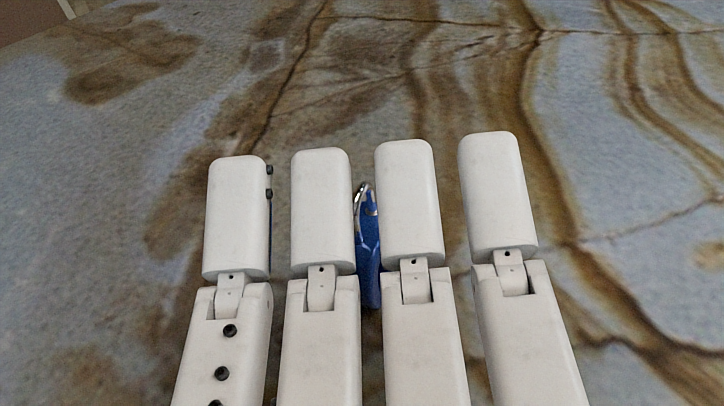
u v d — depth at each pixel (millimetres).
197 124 278
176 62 322
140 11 375
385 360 101
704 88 247
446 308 106
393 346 101
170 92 302
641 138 231
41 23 786
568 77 265
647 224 201
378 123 260
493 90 265
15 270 227
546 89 261
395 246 115
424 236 115
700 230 196
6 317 211
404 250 115
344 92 280
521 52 284
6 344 202
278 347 187
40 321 207
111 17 374
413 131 253
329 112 271
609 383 164
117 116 293
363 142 252
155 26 357
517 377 94
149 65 324
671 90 249
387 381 98
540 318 102
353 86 283
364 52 303
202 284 209
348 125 262
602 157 226
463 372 97
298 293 112
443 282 110
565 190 217
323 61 302
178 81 308
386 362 100
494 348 100
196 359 103
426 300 112
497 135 124
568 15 301
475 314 185
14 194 260
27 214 249
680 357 166
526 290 111
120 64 330
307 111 274
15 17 765
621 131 235
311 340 104
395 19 322
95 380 187
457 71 280
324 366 100
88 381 187
